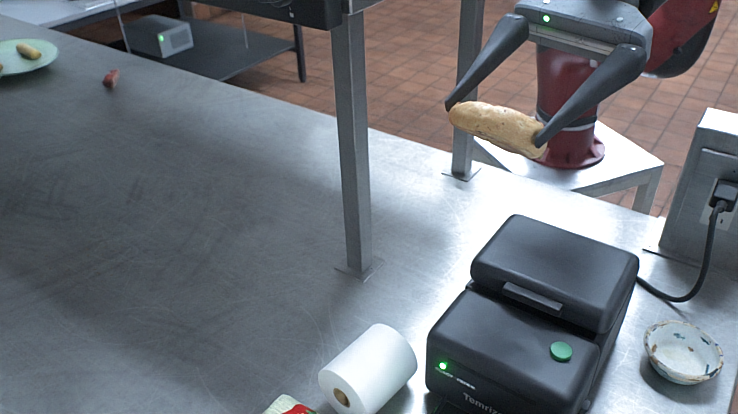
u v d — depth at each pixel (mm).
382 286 756
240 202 919
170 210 907
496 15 4433
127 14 4723
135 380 644
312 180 966
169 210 907
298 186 952
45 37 1592
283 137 1088
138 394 629
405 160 1009
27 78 1358
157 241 845
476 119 494
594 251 609
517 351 542
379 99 3287
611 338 598
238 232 857
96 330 706
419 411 602
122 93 1272
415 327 697
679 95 3228
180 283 771
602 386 621
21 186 976
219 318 717
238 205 913
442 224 859
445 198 913
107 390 634
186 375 648
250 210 901
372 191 934
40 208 921
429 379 598
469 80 548
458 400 585
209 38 3516
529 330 563
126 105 1222
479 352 544
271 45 3386
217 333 697
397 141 1064
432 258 798
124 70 1380
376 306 727
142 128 1134
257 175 983
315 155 1031
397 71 3605
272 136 1093
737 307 707
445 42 3992
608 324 545
